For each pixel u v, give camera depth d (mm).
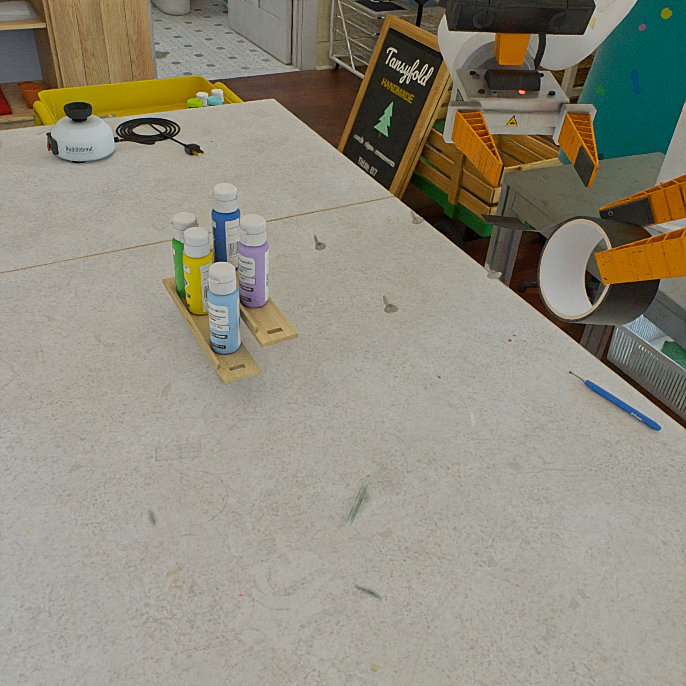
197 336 809
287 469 713
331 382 821
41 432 734
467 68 690
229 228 818
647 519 689
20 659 548
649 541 669
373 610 596
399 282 996
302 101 4008
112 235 1053
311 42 4350
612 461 747
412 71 2605
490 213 2418
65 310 901
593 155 585
